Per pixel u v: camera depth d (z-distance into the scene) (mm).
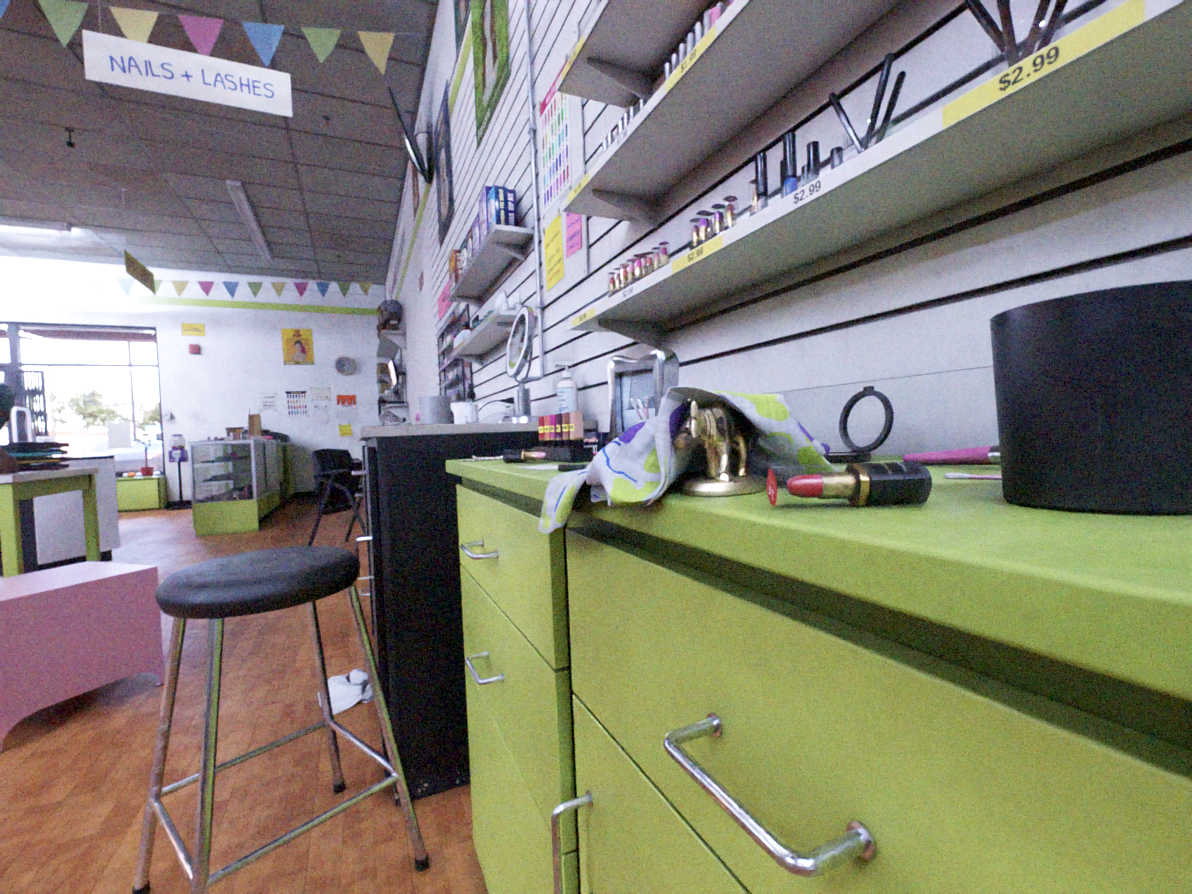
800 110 765
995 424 553
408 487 1252
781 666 251
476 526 892
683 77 736
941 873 184
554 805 578
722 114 826
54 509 3856
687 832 334
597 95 1173
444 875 1043
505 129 2126
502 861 834
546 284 1742
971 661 191
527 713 659
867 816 211
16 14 3293
